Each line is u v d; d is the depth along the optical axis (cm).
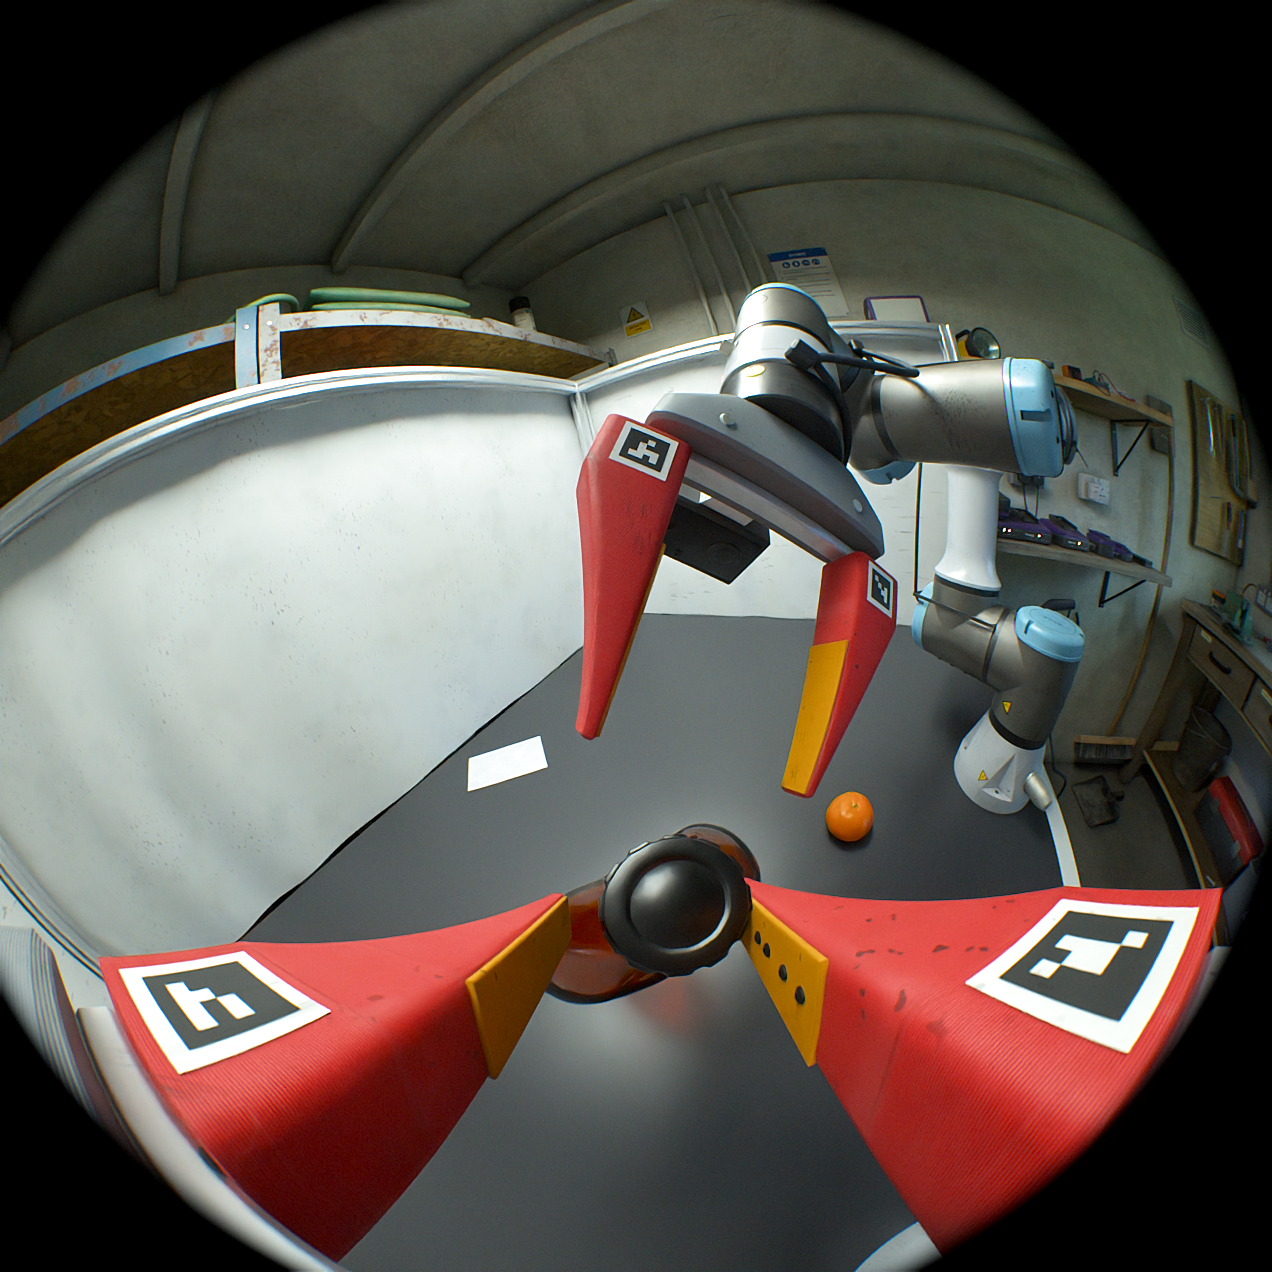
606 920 5.6
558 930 6.7
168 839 15.3
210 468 19.5
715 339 48.3
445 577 53.0
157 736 16.7
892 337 30.9
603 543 9.3
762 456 10.1
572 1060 14.4
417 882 32.5
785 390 9.8
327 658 37.7
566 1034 16.7
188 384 18.5
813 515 11.5
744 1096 9.2
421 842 38.4
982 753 22.4
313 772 36.0
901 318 41.5
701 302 79.7
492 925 5.2
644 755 46.9
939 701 37.4
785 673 55.7
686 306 83.1
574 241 76.4
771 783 36.9
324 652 37.3
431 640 52.1
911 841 23.1
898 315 41.4
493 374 49.2
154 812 14.5
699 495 17.3
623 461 9.5
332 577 37.5
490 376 49.4
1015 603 65.8
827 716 10.6
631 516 9.4
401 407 40.2
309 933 23.8
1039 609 16.6
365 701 42.8
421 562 49.0
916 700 39.6
